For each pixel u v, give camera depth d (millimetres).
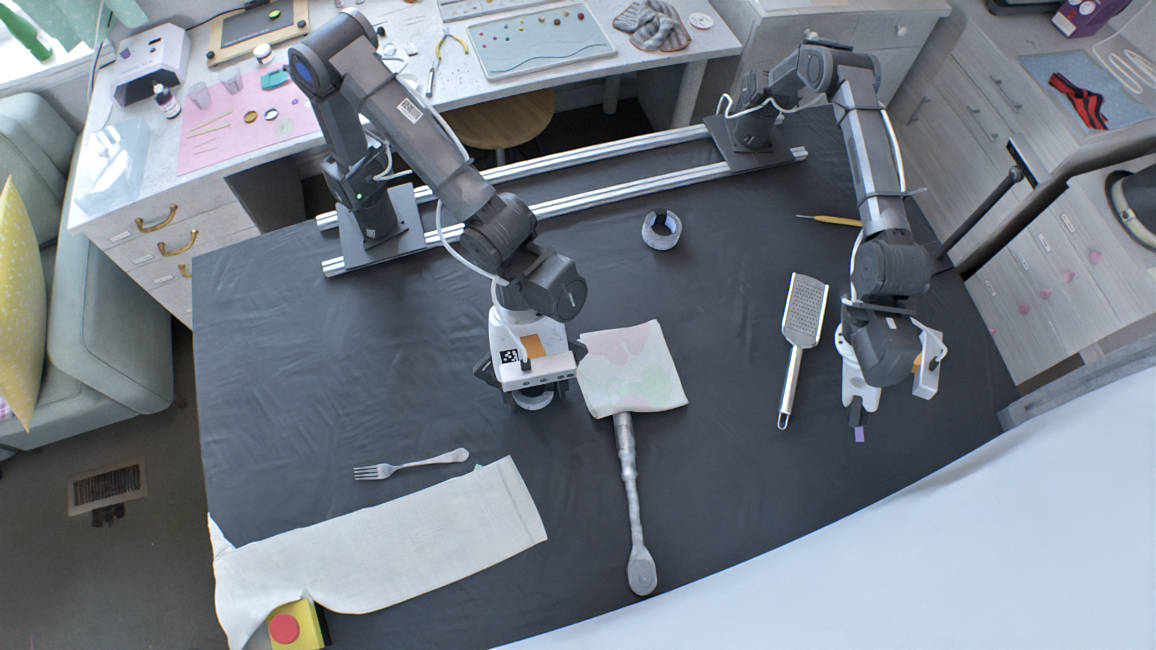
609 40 1264
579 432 860
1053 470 326
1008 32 1334
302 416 854
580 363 900
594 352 907
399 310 931
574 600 762
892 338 578
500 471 830
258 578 743
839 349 699
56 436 1408
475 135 1459
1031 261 1430
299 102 1182
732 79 1485
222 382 870
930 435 866
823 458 850
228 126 1155
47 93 1274
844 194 1058
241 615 681
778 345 925
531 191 1032
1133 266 1101
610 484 829
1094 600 126
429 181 627
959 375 911
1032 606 143
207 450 823
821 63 660
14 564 1402
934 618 181
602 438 857
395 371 889
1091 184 1197
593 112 2168
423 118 607
